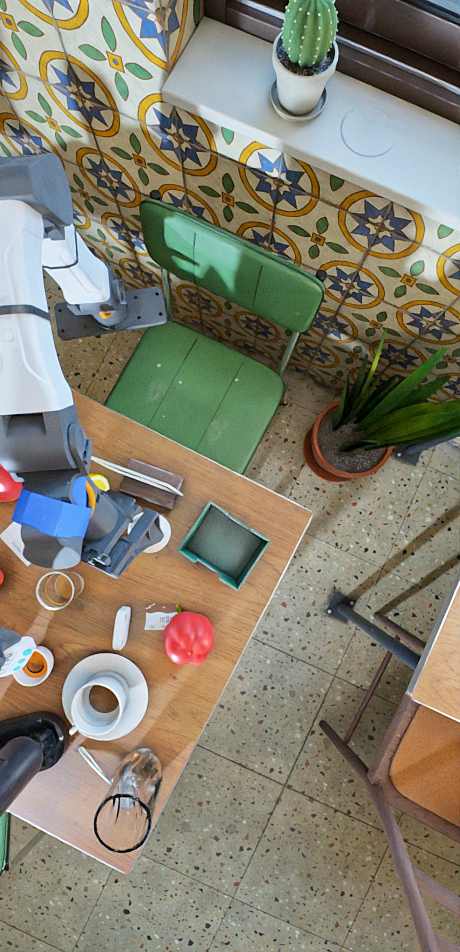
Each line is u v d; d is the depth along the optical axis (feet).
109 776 2.441
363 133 2.176
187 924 4.622
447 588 4.974
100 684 2.272
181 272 2.903
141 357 3.661
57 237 1.534
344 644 4.906
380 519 5.034
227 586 2.543
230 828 4.717
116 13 2.014
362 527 5.024
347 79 2.203
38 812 2.419
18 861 3.548
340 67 2.192
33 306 1.300
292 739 4.808
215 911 4.638
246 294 2.785
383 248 2.707
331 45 1.906
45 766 2.366
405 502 5.055
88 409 2.624
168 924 4.620
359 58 2.131
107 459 2.599
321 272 2.513
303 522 2.580
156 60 2.167
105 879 4.654
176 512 2.577
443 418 2.828
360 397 3.581
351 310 3.496
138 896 4.643
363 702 4.199
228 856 4.691
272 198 2.724
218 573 2.403
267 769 4.777
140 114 2.544
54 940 4.589
